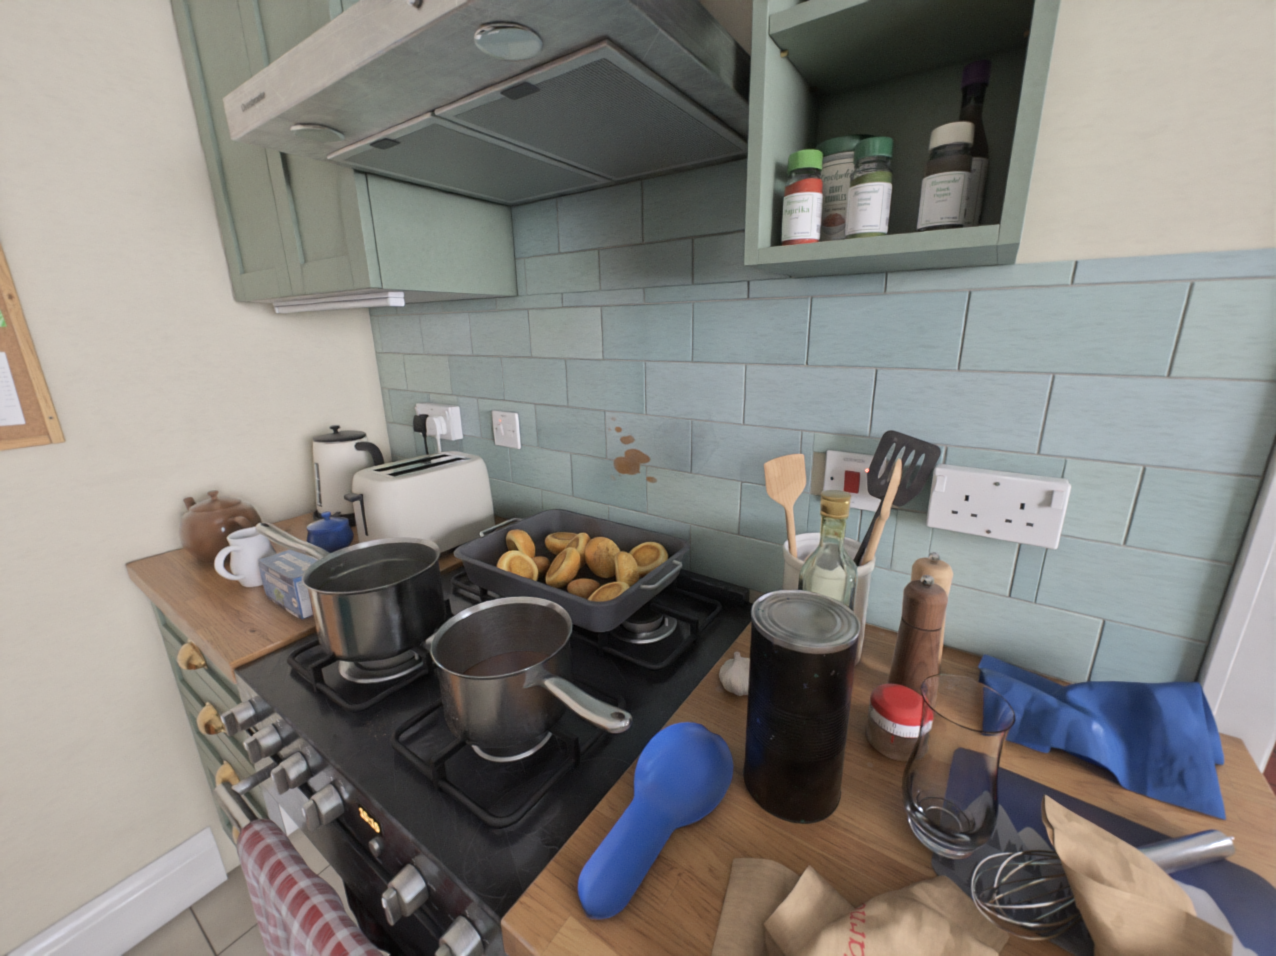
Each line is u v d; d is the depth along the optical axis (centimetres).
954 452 68.9
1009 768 54.7
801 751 46.9
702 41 47.9
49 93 90.6
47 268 93.3
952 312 65.3
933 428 69.6
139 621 111.0
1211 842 44.2
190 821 123.9
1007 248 48.1
